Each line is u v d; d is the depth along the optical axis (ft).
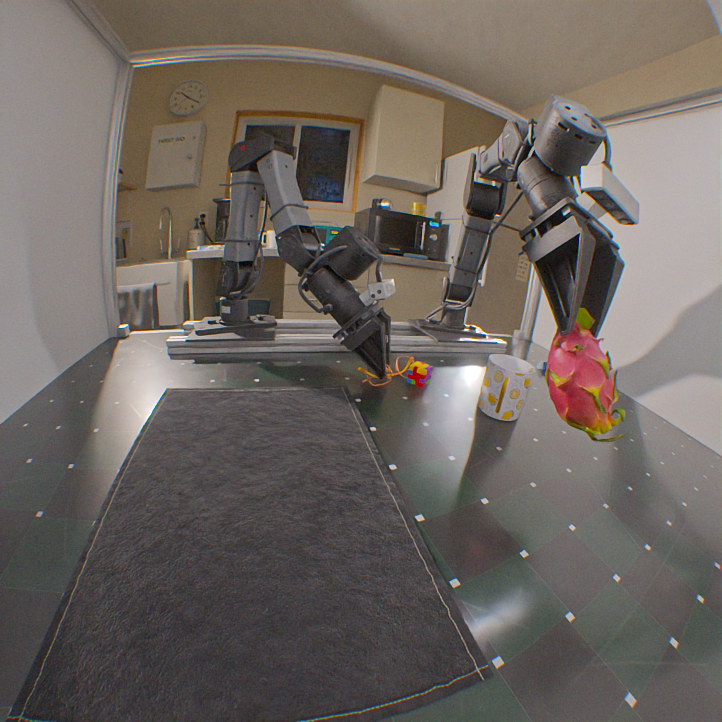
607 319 2.066
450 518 0.841
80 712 0.179
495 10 2.250
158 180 4.514
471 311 5.274
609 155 0.518
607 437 1.275
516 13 2.181
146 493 0.748
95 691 0.218
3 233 0.721
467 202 1.673
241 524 0.736
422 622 0.503
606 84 2.830
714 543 0.499
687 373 1.295
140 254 5.432
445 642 0.448
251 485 0.890
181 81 3.906
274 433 1.172
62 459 0.757
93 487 0.703
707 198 0.941
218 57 1.372
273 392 1.487
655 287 1.525
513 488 0.962
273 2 2.492
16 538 0.414
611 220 1.826
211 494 0.818
